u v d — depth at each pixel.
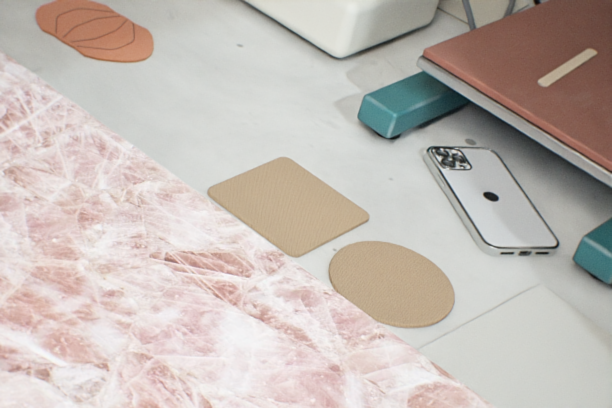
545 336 1.041
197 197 0.784
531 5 1.555
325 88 1.279
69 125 0.812
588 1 1.361
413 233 1.117
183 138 1.148
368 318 0.732
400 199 1.154
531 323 1.050
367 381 0.690
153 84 1.208
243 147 1.160
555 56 1.238
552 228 1.176
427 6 1.392
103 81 1.191
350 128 1.230
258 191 1.104
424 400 0.689
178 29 1.302
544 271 1.119
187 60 1.258
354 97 1.279
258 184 1.113
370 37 1.331
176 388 0.651
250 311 0.712
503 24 1.267
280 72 1.283
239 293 0.722
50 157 0.781
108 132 0.817
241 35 1.323
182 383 0.655
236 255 0.749
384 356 0.709
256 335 0.698
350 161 1.184
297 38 1.347
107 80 1.194
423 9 1.389
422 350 0.990
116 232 0.739
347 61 1.334
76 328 0.668
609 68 1.246
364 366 0.699
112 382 0.644
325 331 0.714
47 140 0.794
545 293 1.088
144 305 0.695
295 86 1.268
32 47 1.208
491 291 1.078
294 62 1.305
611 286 1.126
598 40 1.290
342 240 1.084
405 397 0.687
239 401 0.655
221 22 1.335
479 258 1.111
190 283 0.719
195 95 1.210
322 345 0.704
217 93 1.223
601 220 1.208
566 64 1.225
